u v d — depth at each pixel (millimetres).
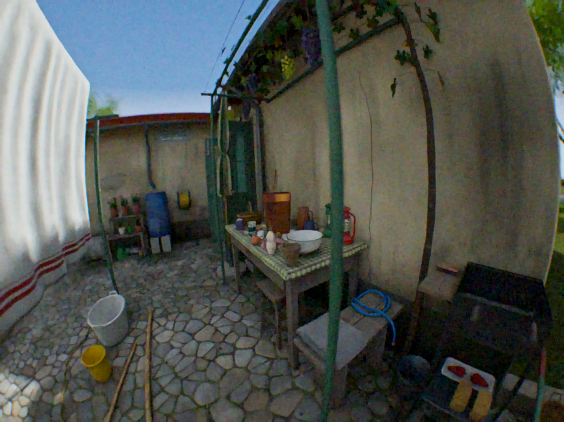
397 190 1134
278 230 1684
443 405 496
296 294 1100
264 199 1622
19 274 223
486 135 603
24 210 302
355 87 1296
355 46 1207
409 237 1083
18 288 206
